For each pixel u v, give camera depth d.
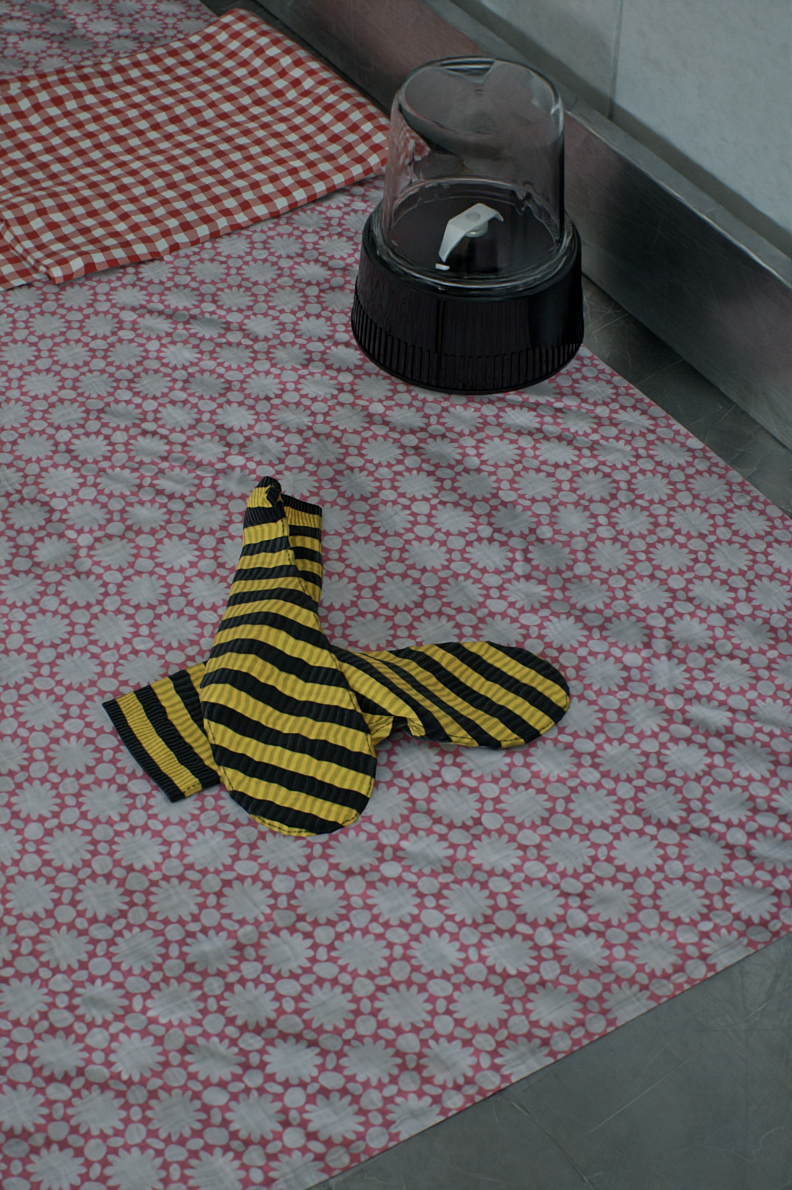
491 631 1.107
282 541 1.116
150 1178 0.870
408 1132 0.889
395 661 1.079
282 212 1.379
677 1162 0.881
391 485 1.188
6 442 1.209
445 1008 0.936
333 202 1.392
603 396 1.250
